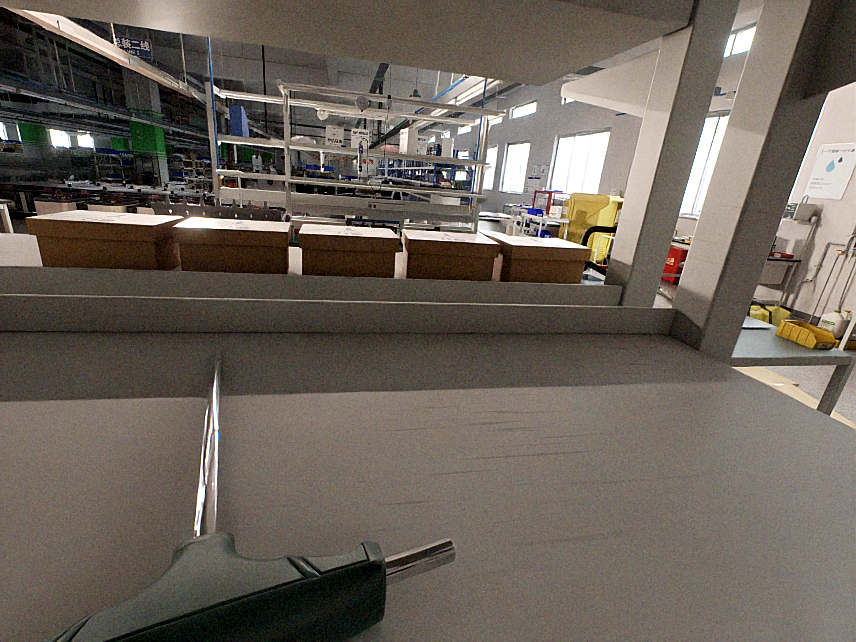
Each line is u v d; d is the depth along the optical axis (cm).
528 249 46.9
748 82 30.1
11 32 1165.7
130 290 33.4
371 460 17.4
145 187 887.6
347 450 17.8
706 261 33.3
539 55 46.5
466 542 13.8
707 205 33.3
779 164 29.5
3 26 1158.0
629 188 42.2
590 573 13.1
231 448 17.3
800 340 187.3
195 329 28.3
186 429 18.3
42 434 17.2
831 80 26.5
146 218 41.9
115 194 766.3
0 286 31.5
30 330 26.3
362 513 14.6
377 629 11.0
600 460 18.7
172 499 14.5
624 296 42.8
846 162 465.6
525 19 36.8
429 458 17.8
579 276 50.1
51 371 22.0
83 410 19.0
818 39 26.9
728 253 31.5
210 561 10.5
